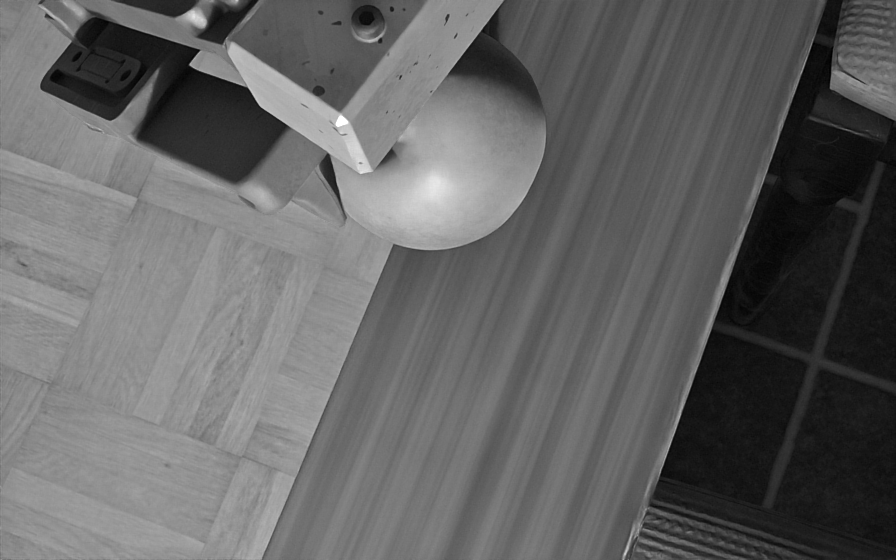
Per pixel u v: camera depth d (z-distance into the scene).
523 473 0.402
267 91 0.242
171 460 0.405
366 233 0.421
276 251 0.421
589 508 0.398
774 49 0.433
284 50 0.233
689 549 0.676
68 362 0.414
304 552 0.398
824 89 0.782
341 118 0.230
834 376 1.175
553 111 0.431
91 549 0.400
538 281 0.416
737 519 0.686
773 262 1.010
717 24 0.436
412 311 0.416
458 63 0.372
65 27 0.337
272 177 0.282
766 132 0.426
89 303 0.419
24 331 0.418
